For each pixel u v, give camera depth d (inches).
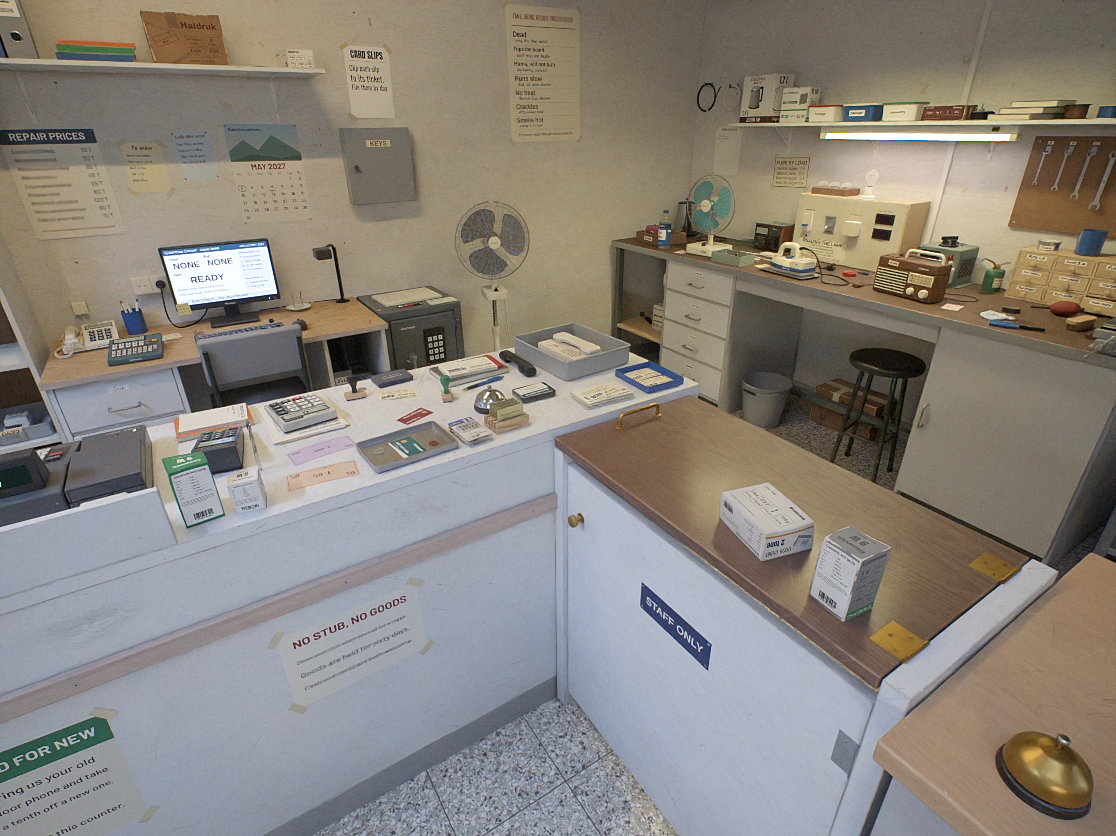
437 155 120.97
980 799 25.86
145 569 39.44
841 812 35.37
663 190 155.74
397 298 118.18
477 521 53.20
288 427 53.32
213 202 103.25
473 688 61.85
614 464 50.13
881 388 128.43
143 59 91.56
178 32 85.88
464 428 53.12
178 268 99.51
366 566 48.09
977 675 31.63
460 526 52.80
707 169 153.78
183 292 101.19
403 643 54.22
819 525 42.25
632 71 137.95
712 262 125.90
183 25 85.88
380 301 116.51
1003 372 84.58
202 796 48.54
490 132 125.14
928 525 42.11
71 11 85.50
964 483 92.93
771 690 38.66
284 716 50.04
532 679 66.75
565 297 151.37
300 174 108.84
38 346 92.53
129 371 86.65
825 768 36.25
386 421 56.18
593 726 66.80
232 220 105.78
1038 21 92.03
